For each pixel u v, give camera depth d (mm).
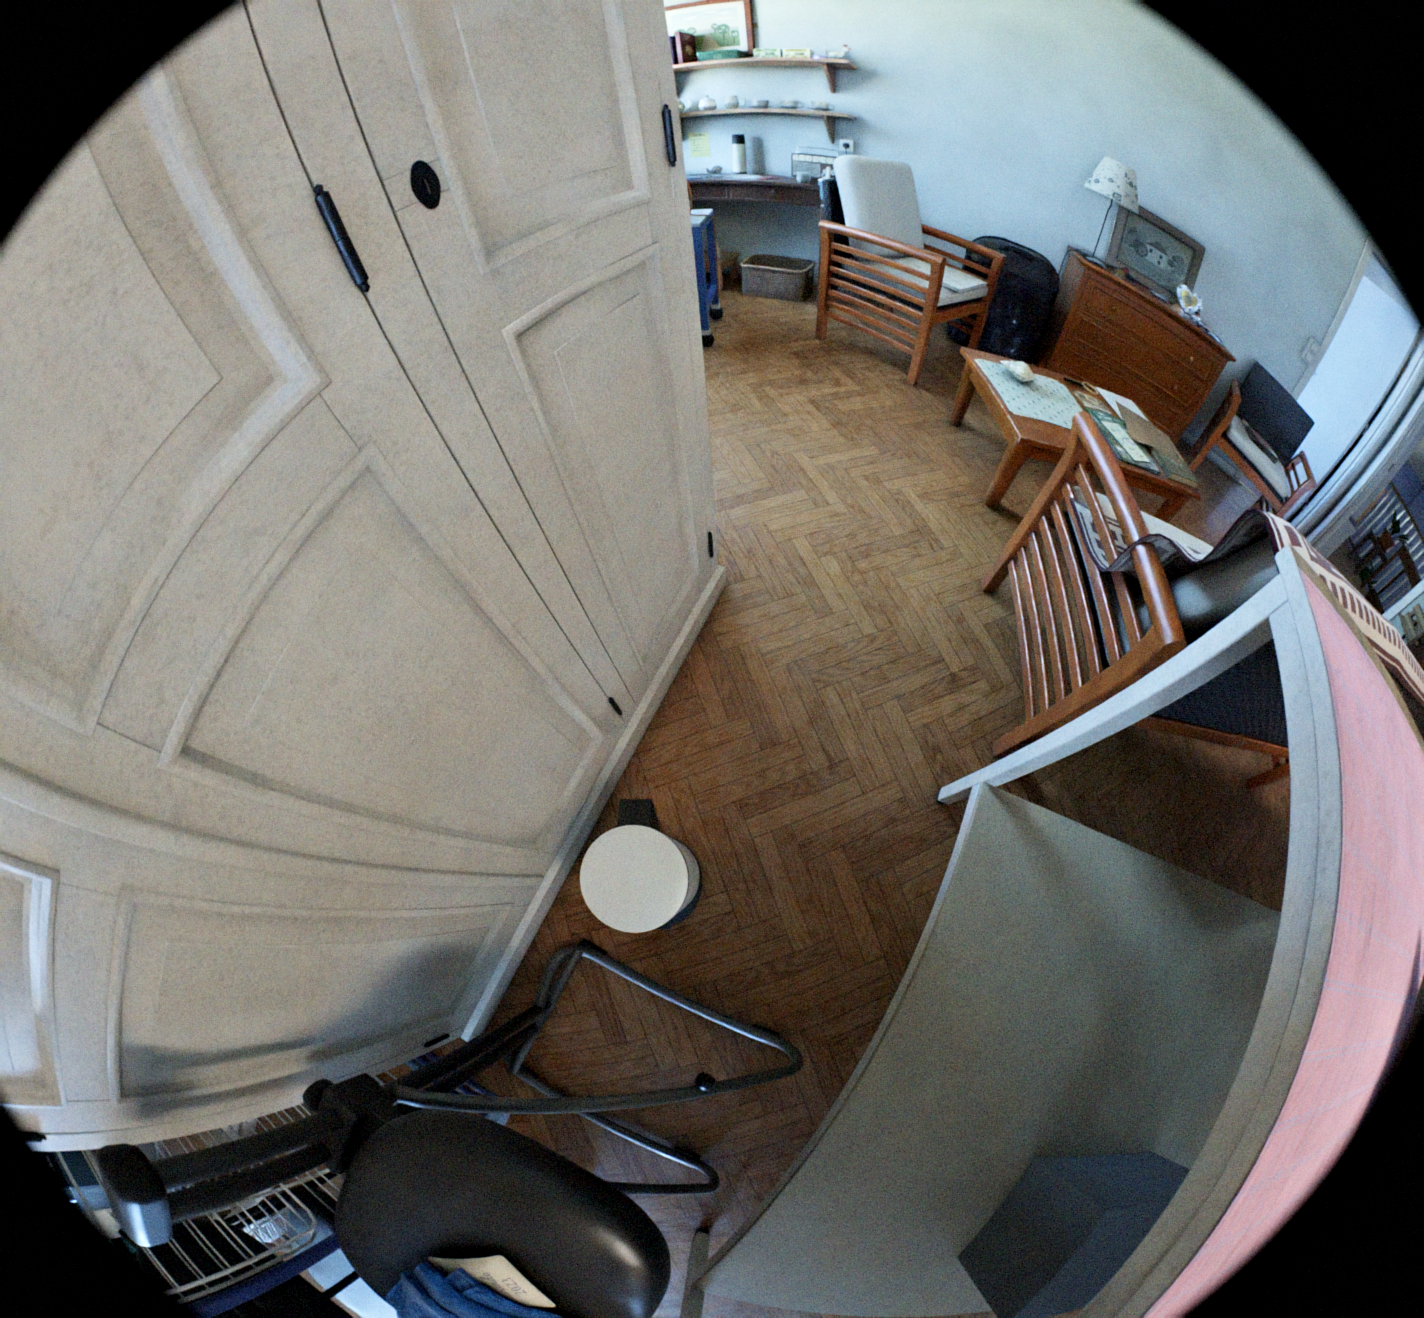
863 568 1166
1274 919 383
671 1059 729
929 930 621
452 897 540
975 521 1211
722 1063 718
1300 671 122
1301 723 115
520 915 784
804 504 1276
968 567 1143
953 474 1301
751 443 1412
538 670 561
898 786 927
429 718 408
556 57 120
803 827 915
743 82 975
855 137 1115
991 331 1542
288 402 170
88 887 90
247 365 136
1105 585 592
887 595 1126
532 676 570
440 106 109
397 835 403
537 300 298
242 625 198
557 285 306
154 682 145
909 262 1277
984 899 613
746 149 1386
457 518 347
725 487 1330
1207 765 795
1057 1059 451
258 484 177
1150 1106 314
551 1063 732
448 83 95
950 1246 287
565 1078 716
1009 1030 502
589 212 275
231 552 177
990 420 1431
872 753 964
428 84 84
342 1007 357
